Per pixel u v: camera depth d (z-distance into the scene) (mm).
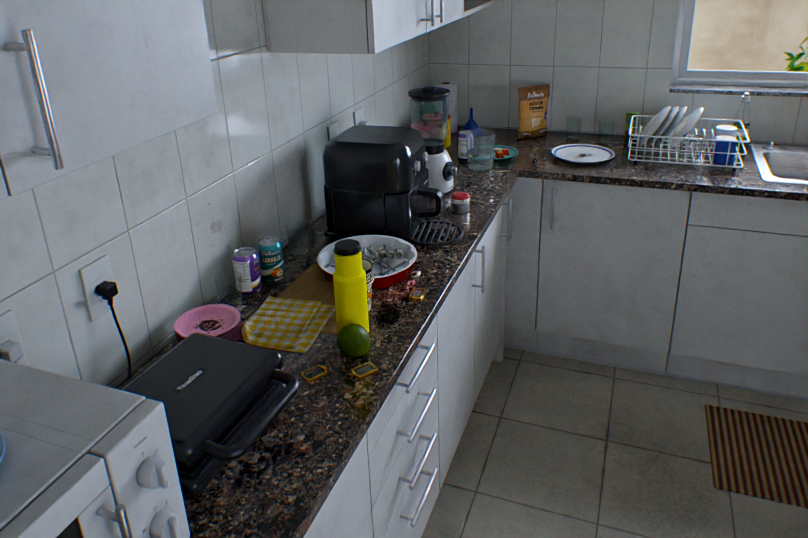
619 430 2479
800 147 2684
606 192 2525
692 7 2801
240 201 1796
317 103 2160
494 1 2936
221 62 1655
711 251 2456
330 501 1237
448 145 2911
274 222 1977
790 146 2700
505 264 2736
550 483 2253
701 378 2721
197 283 1653
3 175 789
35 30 806
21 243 1164
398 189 1914
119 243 1387
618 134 2994
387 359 1439
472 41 3090
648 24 2785
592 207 2566
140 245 1447
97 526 816
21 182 808
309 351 1481
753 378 2638
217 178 1688
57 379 969
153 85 1007
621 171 2514
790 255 2358
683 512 2117
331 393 1337
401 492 1663
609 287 2659
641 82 2878
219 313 1568
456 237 2018
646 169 2523
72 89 866
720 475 2252
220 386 1180
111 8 915
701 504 2143
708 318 2552
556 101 3045
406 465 1681
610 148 2791
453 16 2363
